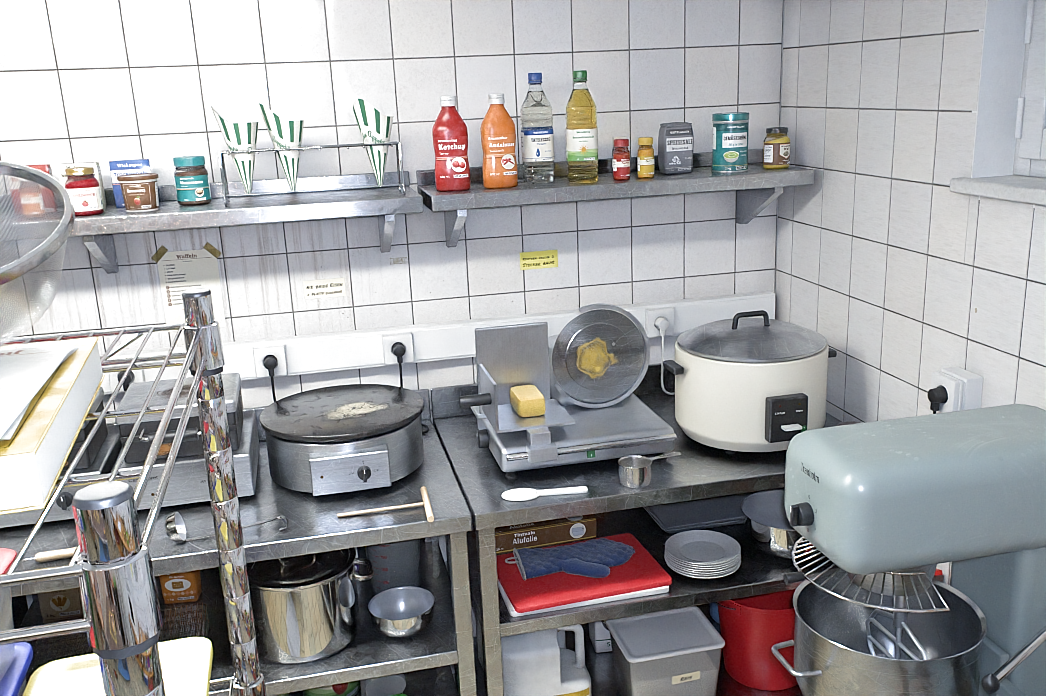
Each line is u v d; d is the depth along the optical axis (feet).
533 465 7.686
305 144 8.385
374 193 8.158
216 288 8.514
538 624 7.599
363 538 6.976
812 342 7.895
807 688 5.819
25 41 7.725
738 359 7.671
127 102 7.994
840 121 8.289
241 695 3.184
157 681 1.514
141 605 1.457
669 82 8.970
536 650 7.876
